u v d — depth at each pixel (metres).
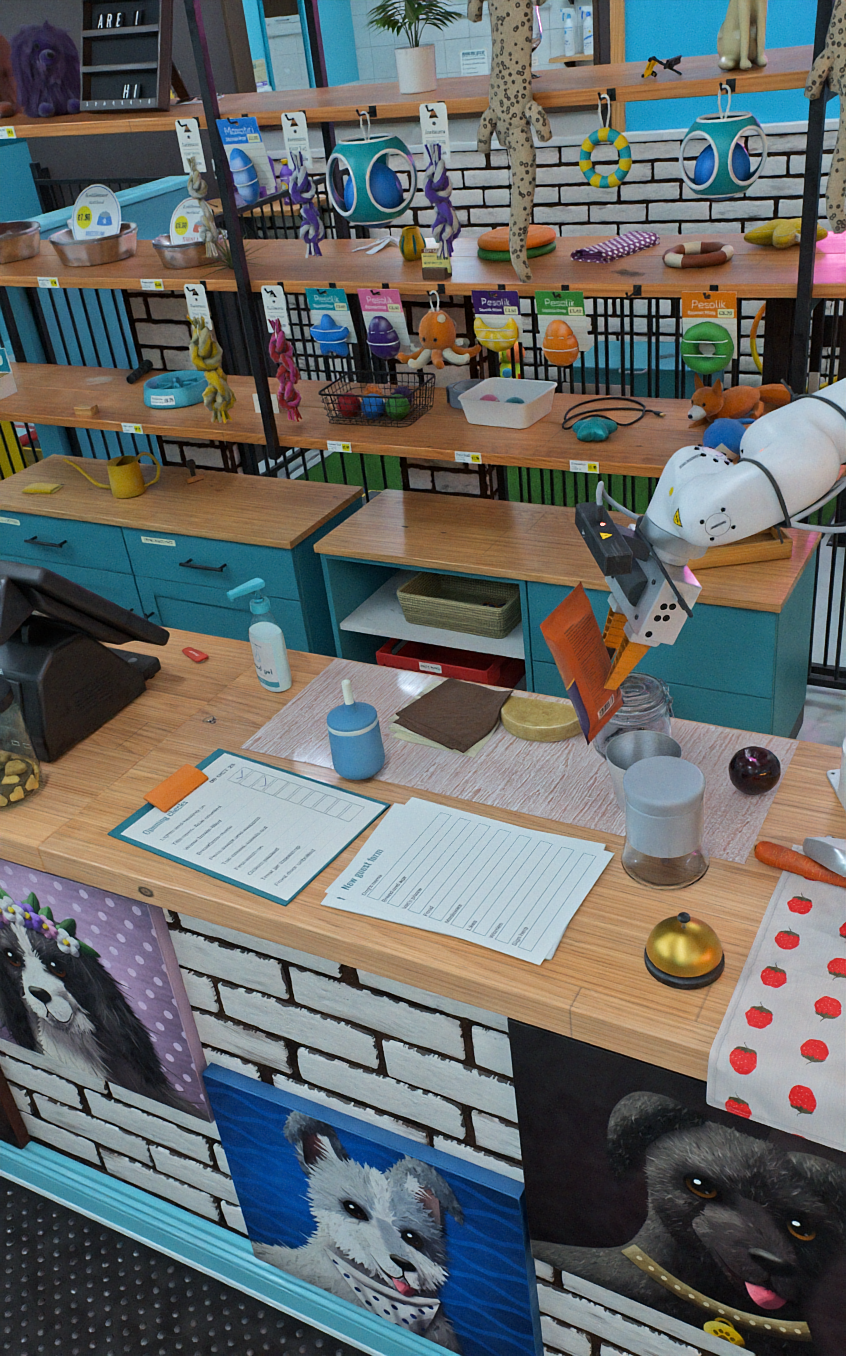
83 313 4.257
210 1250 2.041
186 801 1.658
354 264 2.929
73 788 1.724
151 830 1.609
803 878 1.396
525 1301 1.630
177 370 3.818
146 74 2.918
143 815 1.642
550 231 2.791
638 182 5.009
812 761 1.589
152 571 3.660
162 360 3.827
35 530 3.822
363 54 8.718
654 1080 1.275
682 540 1.266
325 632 3.575
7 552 3.947
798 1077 1.158
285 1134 1.714
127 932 1.639
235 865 1.524
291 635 3.516
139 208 4.418
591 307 5.368
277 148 5.744
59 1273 2.118
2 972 1.878
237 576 3.497
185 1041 1.715
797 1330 1.375
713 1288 1.412
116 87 2.986
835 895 1.367
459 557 3.106
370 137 2.590
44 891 1.688
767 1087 1.172
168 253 3.085
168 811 1.642
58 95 3.095
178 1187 2.028
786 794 1.534
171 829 1.606
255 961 1.569
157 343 3.796
